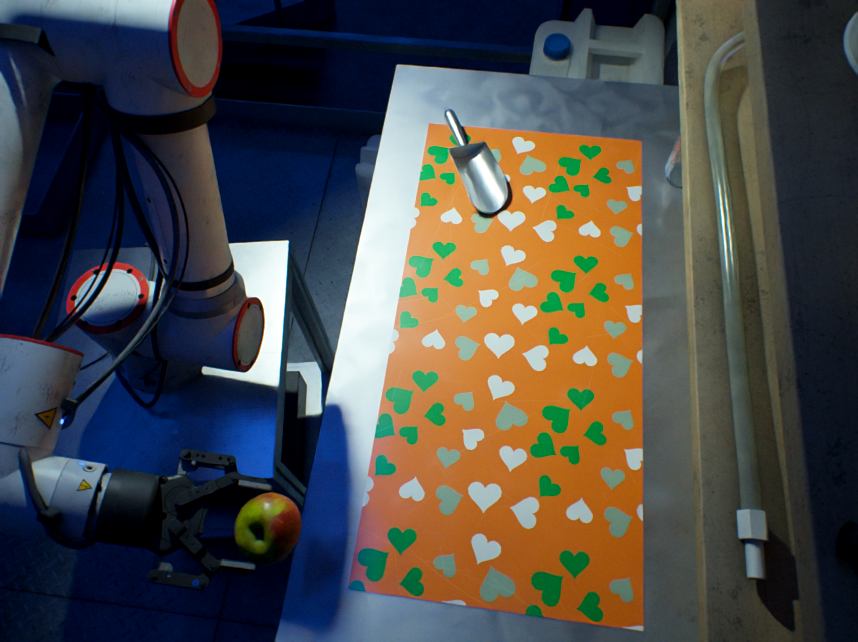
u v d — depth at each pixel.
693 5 0.786
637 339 1.015
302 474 1.628
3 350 0.645
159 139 0.751
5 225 0.696
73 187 2.180
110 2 0.664
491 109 1.222
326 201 2.171
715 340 0.599
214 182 0.832
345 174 2.217
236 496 1.514
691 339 0.607
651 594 0.860
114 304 0.952
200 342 0.939
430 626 0.850
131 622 1.636
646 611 0.851
